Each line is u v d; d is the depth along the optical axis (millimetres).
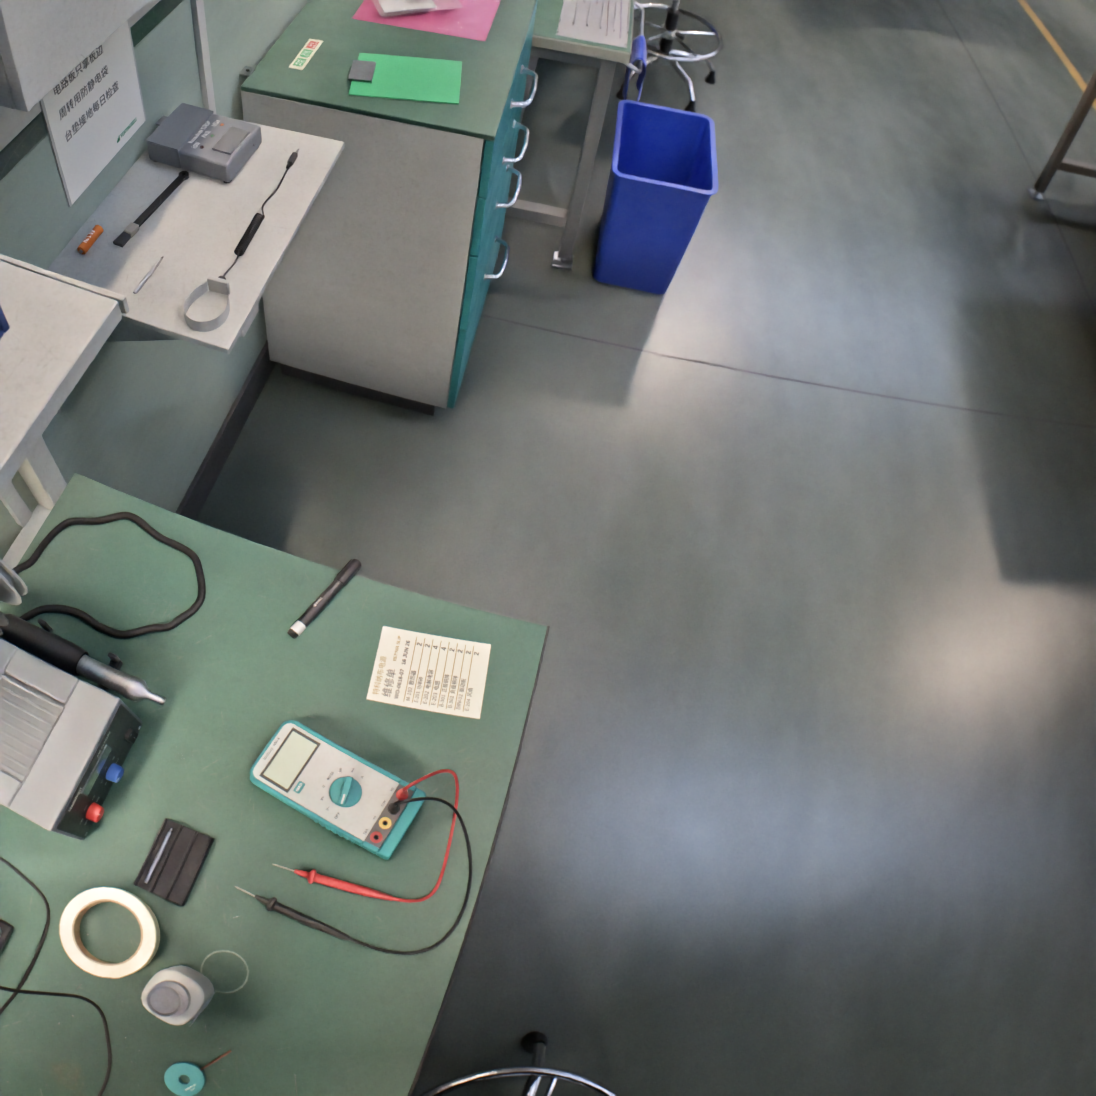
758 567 1607
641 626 1524
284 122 1566
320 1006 526
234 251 1084
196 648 878
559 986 914
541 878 1099
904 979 760
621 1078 737
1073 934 679
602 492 1812
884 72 3366
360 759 730
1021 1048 505
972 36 3688
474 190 1507
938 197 2645
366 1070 463
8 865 627
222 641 888
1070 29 3828
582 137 2970
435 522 1768
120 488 1387
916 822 1039
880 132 2984
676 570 1627
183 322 994
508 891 1083
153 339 1063
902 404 1933
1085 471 1639
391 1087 445
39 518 1044
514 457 1907
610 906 1036
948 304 2217
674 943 952
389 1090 442
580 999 887
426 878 648
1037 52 3576
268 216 1154
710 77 3262
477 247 1593
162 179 1219
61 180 1063
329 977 554
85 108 1085
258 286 1045
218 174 1202
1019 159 2818
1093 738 1044
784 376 2056
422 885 642
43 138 1009
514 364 2144
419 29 1723
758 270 2395
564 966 947
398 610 925
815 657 1403
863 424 1897
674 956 930
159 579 954
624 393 2050
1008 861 892
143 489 1486
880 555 1579
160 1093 428
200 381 1683
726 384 2051
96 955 556
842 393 1989
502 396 2060
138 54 1202
